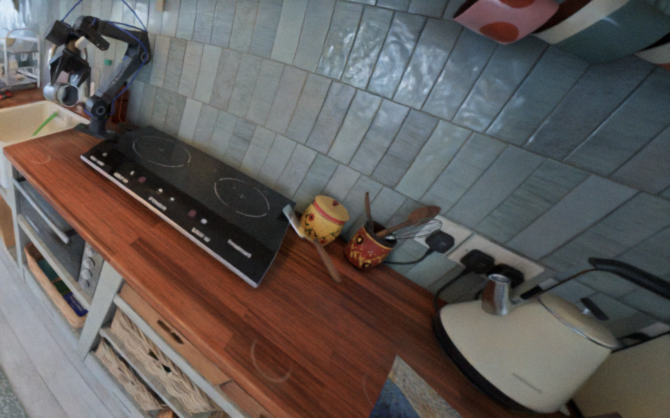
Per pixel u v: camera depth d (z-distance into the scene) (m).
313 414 0.166
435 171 0.239
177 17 0.747
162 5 0.760
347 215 0.384
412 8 0.219
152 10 0.818
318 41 0.414
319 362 0.224
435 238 0.230
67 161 0.797
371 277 0.324
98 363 0.764
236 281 0.400
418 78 0.244
